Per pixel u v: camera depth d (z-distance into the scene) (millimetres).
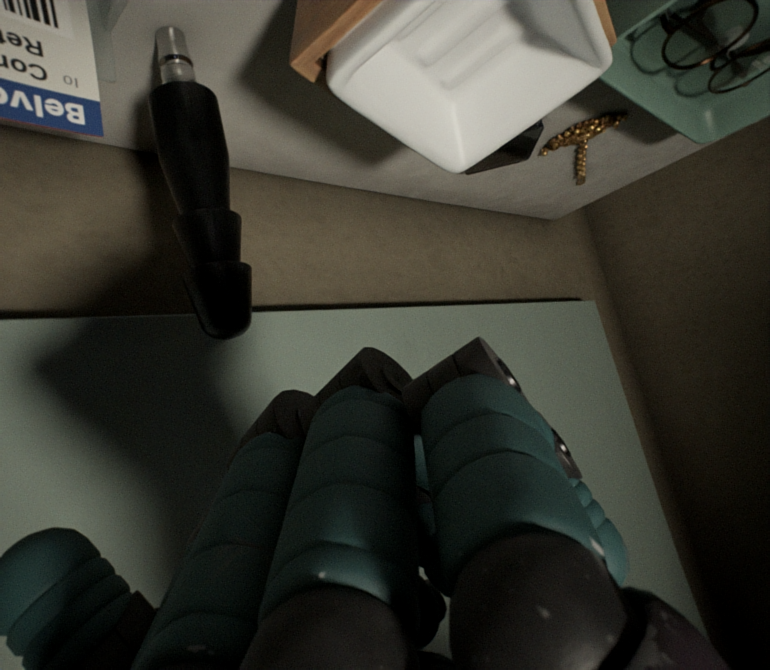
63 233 279
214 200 218
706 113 421
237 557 71
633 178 553
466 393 68
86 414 242
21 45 178
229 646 61
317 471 68
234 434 283
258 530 75
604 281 677
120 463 246
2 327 232
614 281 672
